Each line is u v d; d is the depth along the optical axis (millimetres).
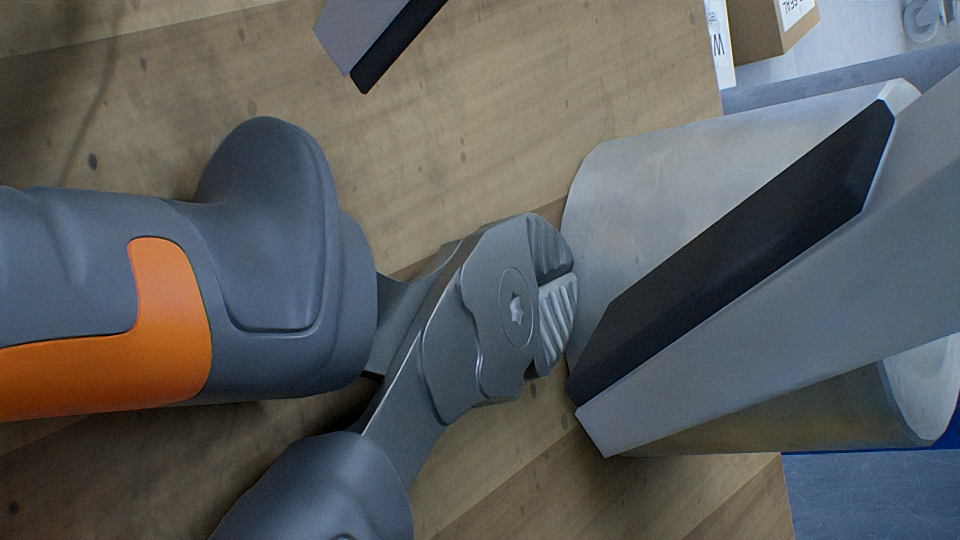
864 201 92
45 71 161
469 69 229
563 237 245
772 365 99
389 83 212
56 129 162
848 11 2756
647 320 106
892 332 93
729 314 99
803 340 97
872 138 95
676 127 248
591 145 258
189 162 178
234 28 186
